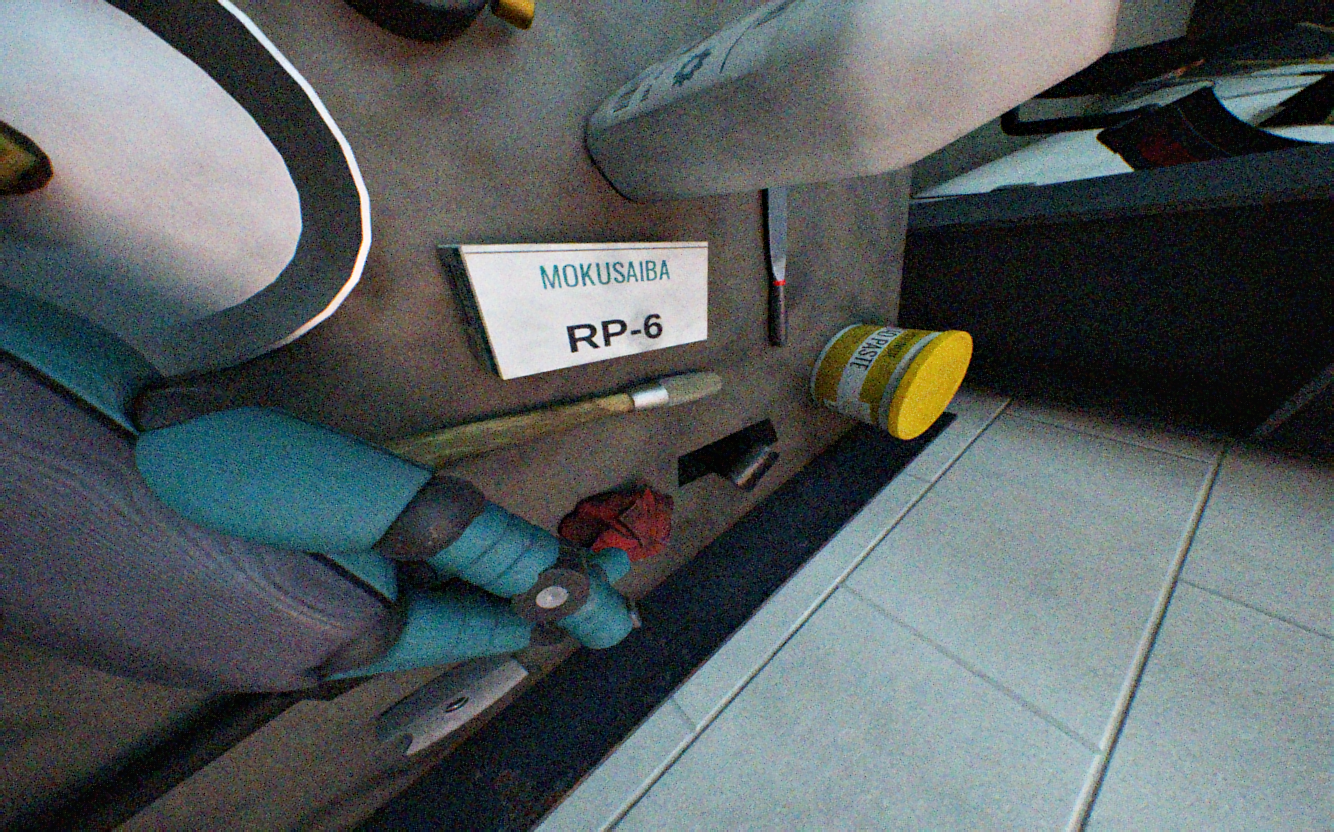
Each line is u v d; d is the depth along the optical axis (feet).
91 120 0.353
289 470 0.220
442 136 0.515
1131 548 1.268
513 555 0.282
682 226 0.797
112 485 0.185
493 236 0.600
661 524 1.006
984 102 0.331
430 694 0.872
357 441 0.262
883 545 1.447
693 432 1.105
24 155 0.321
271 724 0.712
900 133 0.358
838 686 1.115
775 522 1.453
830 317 1.291
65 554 0.175
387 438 0.628
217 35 0.346
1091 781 0.876
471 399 0.684
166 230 0.403
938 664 1.111
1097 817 0.832
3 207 0.345
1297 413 1.432
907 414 1.213
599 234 0.699
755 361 1.141
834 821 0.902
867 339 1.267
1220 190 1.092
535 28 0.527
